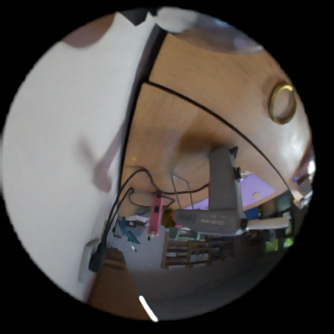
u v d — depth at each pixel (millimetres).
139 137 189
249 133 138
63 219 59
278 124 97
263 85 72
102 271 373
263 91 79
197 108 131
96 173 123
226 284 2104
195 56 78
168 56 84
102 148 117
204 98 117
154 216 317
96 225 190
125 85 101
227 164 142
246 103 104
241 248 3685
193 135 168
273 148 141
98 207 178
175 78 105
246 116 118
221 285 2162
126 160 249
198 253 3122
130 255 2538
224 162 148
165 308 1141
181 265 2550
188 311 878
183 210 183
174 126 161
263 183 236
